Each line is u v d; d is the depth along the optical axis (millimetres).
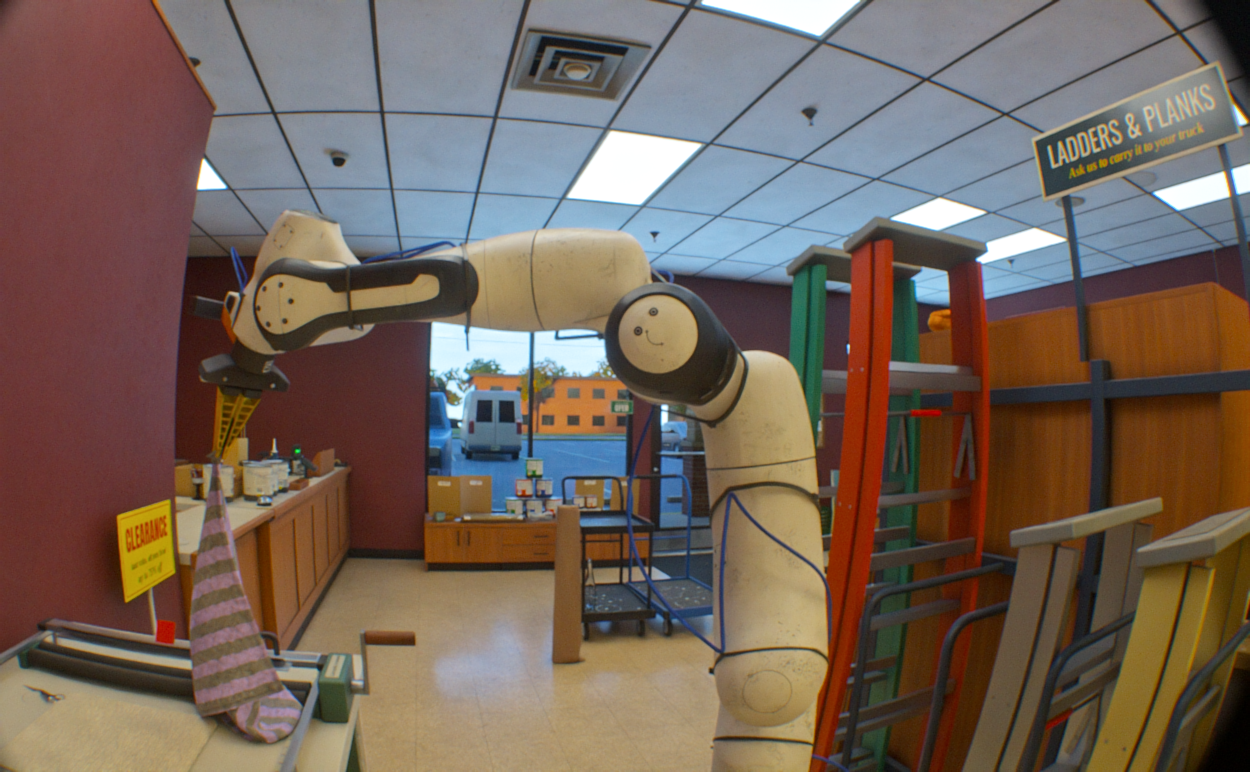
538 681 3150
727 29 2306
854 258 1392
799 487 570
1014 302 6649
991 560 1438
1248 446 879
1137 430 1045
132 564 1256
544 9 2204
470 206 4662
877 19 2074
